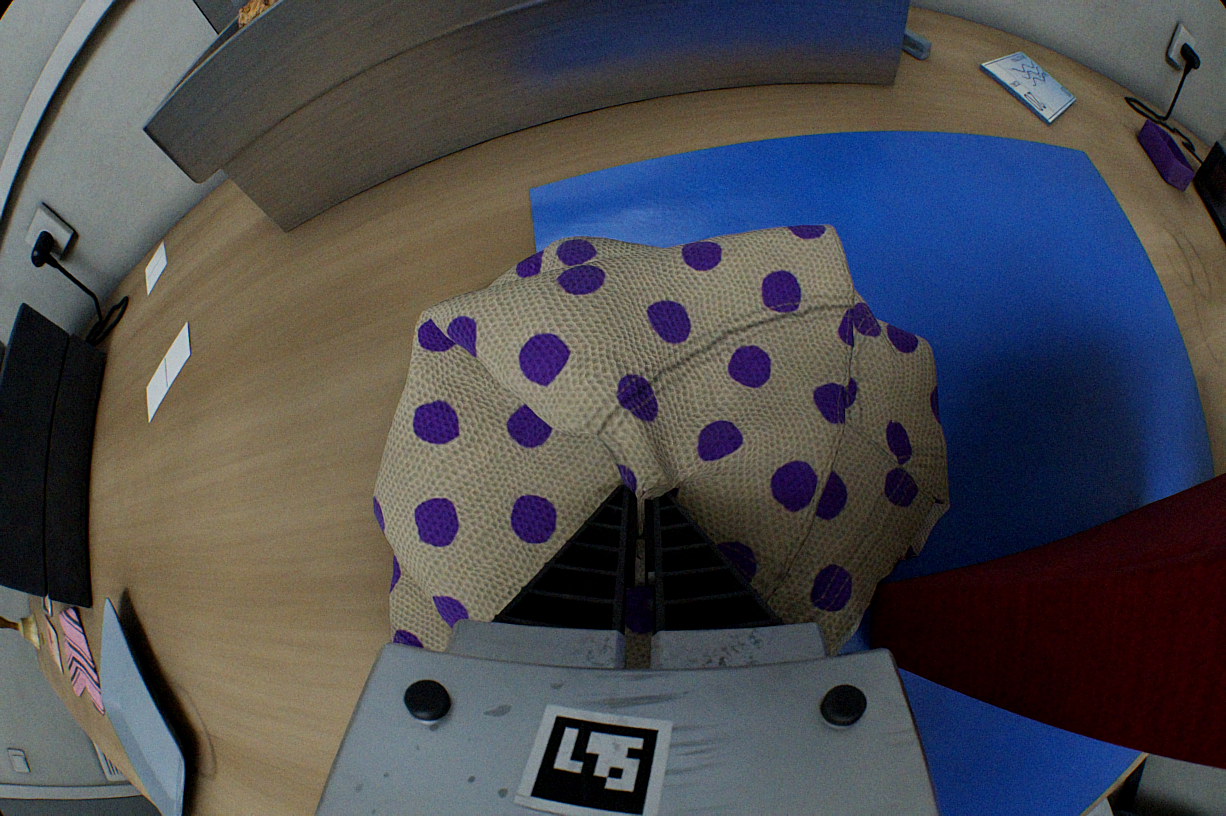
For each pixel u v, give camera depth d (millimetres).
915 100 212
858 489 149
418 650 60
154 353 264
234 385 226
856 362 163
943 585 96
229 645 179
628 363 146
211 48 146
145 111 187
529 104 223
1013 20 223
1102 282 159
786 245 164
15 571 103
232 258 267
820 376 155
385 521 151
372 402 202
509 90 211
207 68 112
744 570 139
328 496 193
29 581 121
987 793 105
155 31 121
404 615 157
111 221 264
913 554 147
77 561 206
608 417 137
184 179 292
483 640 77
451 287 213
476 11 152
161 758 150
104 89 124
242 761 157
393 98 194
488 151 239
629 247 185
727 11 176
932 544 148
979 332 167
